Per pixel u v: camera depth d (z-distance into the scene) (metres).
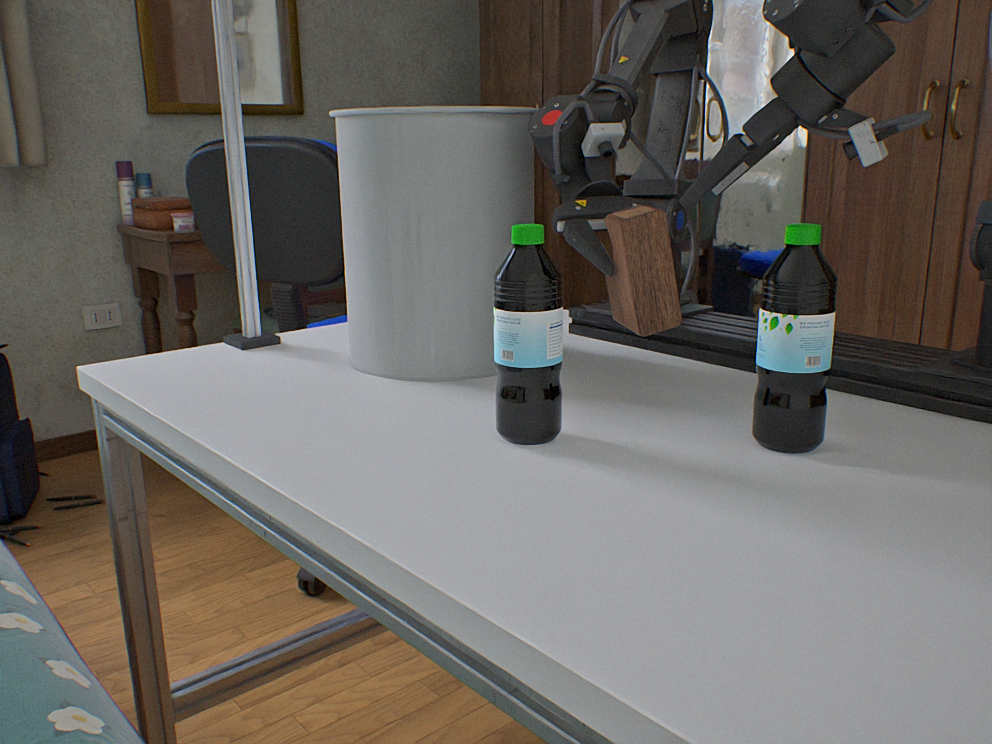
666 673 0.465
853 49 0.701
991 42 0.775
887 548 0.602
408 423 0.885
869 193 2.130
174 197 2.787
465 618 0.541
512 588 0.556
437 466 0.766
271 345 1.235
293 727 1.534
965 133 1.938
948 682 0.454
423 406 0.941
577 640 0.497
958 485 0.709
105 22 2.733
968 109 1.925
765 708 0.435
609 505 0.680
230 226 1.811
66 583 2.052
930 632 0.500
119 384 1.045
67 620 1.892
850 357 0.959
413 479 0.738
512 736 1.503
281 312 1.842
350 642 1.454
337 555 0.660
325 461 0.782
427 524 0.650
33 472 2.537
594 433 0.847
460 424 0.879
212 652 1.765
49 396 2.837
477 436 0.843
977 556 0.589
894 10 0.711
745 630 0.505
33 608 0.867
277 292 1.819
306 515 0.688
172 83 2.876
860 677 0.459
